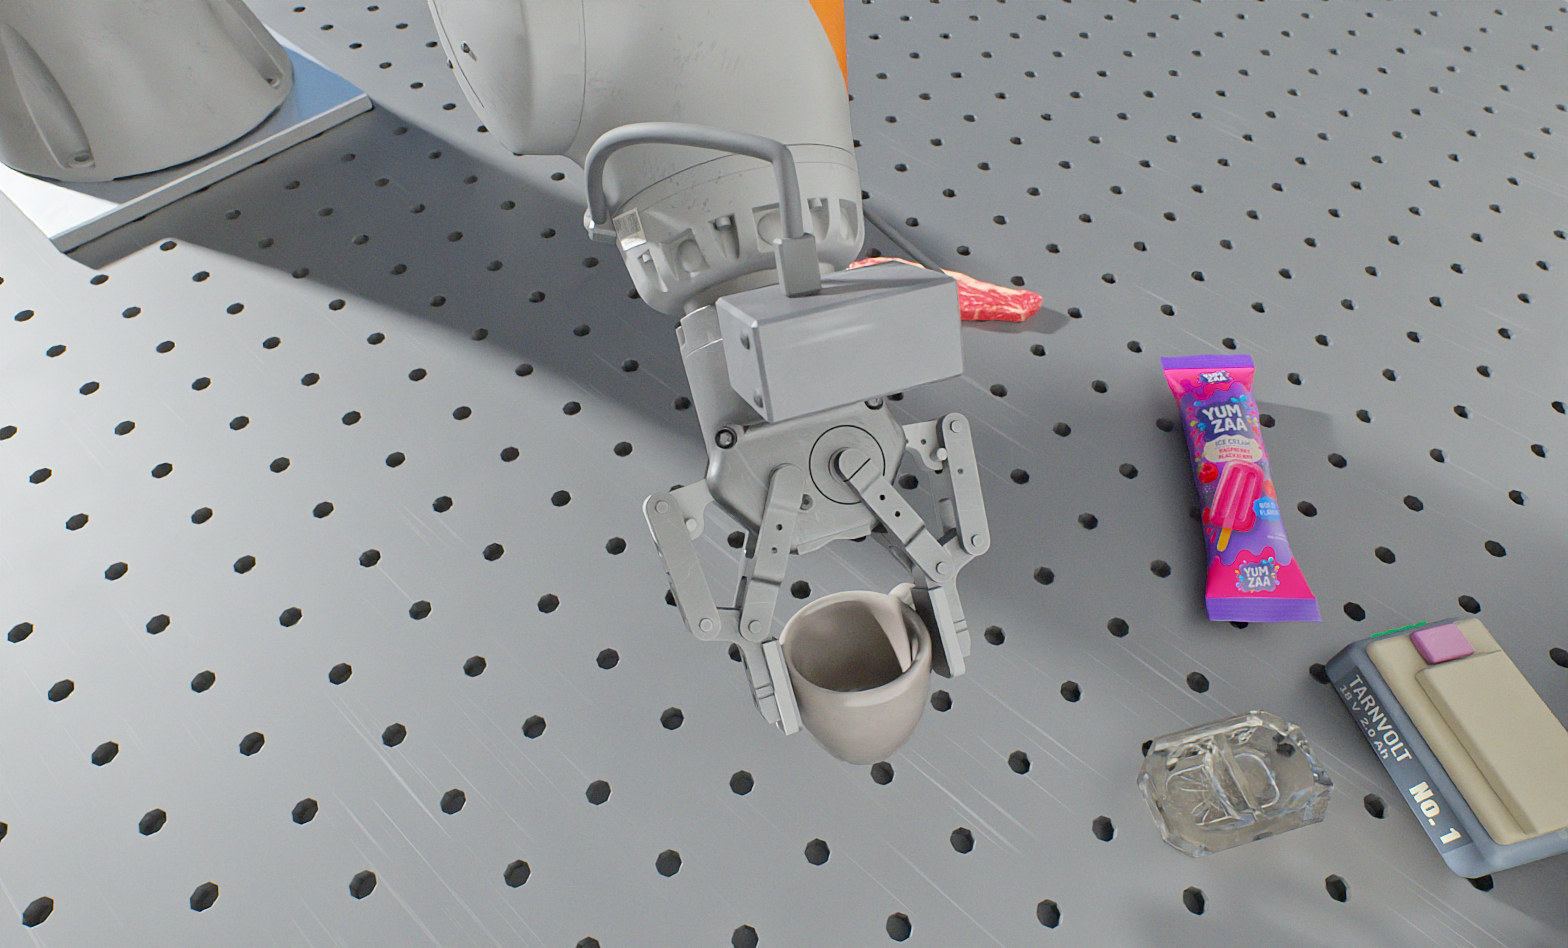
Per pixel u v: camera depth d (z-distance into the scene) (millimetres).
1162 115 821
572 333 634
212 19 703
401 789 445
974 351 635
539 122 325
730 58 316
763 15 318
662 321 644
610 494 554
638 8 306
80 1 631
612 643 496
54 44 638
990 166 768
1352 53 899
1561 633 516
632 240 342
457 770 452
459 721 467
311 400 591
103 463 557
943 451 370
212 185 722
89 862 421
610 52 312
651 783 451
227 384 598
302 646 489
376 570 518
